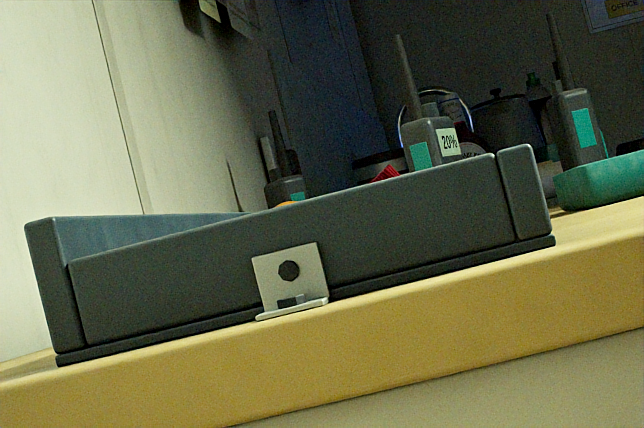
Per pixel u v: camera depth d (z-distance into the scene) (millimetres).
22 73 921
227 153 1583
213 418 409
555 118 1268
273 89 2076
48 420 416
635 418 402
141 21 1316
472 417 408
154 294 450
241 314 446
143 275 450
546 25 4029
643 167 898
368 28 4101
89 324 453
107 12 1193
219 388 408
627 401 402
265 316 424
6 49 900
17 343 790
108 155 1085
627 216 546
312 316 405
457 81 4067
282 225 444
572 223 659
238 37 1872
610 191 900
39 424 416
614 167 899
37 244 455
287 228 443
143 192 1156
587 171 902
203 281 447
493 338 397
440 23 4071
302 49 2584
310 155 2260
